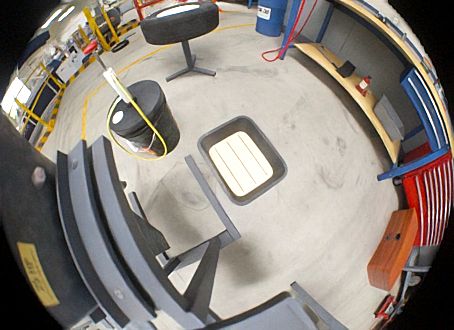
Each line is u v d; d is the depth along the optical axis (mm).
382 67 517
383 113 600
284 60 1096
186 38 575
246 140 835
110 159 184
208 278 234
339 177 762
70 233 95
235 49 1144
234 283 607
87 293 67
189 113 907
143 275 125
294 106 918
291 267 620
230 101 929
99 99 1033
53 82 999
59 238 79
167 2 2858
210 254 366
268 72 1027
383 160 784
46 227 63
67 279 51
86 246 108
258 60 1081
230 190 721
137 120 473
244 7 1848
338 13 493
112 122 479
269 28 1157
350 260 582
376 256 506
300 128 864
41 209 65
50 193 95
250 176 774
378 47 404
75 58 1232
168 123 644
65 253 76
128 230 143
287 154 813
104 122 931
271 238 680
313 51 897
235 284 605
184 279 614
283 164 687
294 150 819
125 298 91
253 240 681
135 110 488
